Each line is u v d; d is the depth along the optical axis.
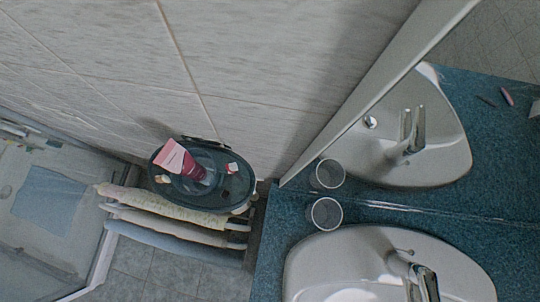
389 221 0.531
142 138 0.463
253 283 0.485
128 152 0.812
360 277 0.462
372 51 0.108
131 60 0.168
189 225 0.723
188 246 0.707
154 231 0.767
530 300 0.420
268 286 0.480
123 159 1.274
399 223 0.526
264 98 0.181
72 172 1.346
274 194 0.580
